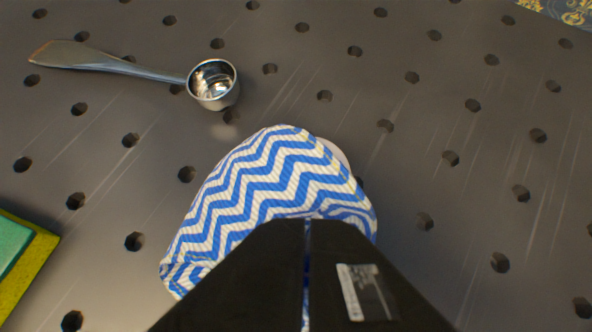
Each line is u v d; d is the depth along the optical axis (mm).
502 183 205
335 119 222
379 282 71
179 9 262
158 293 175
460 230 193
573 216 197
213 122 219
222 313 62
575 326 172
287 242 87
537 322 173
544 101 232
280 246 85
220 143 213
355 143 215
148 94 227
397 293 68
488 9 269
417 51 249
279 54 245
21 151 207
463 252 187
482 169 209
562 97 234
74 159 206
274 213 137
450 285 180
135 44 246
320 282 71
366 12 265
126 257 182
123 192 198
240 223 142
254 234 91
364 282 71
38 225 188
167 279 169
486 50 251
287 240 88
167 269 167
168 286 169
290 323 60
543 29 262
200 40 249
